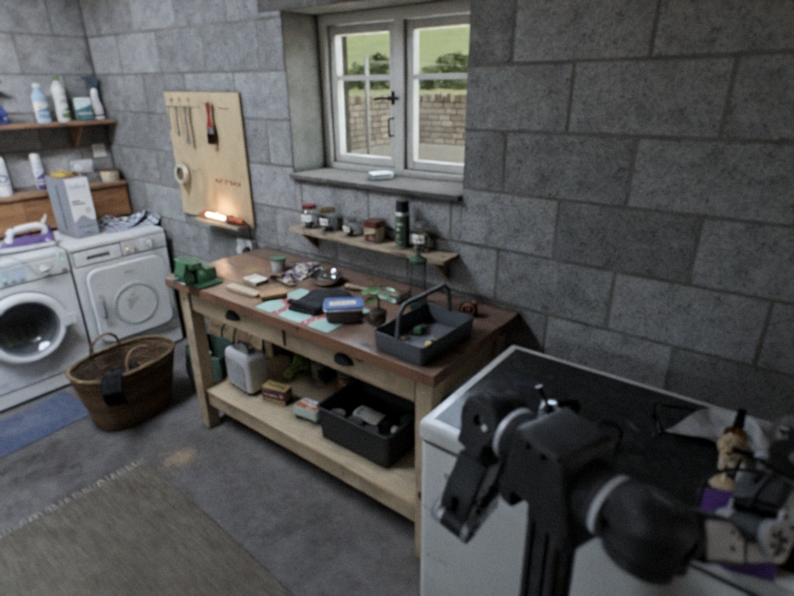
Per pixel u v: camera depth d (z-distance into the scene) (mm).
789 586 1028
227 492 2454
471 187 2104
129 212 3852
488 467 964
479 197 2094
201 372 2767
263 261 2788
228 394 2768
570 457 776
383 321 2027
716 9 1471
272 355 3146
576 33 1702
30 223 3382
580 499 772
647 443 1413
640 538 697
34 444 2808
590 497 759
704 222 1643
